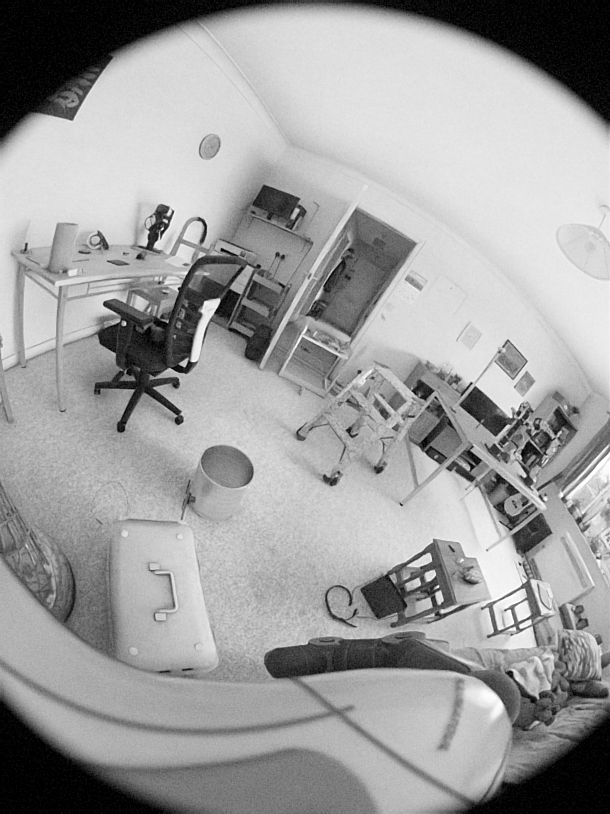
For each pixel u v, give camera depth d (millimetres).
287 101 972
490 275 2235
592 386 2283
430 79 377
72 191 612
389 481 2152
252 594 918
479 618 1310
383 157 1416
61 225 474
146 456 1140
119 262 952
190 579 611
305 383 2647
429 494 2343
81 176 587
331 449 2074
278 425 1952
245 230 2513
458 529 2119
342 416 2633
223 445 1125
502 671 521
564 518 2166
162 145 866
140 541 606
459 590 886
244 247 2488
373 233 4285
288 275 2725
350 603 1072
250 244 2595
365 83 579
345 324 6718
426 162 1179
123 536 582
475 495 2978
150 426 1289
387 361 3009
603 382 1866
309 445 1962
